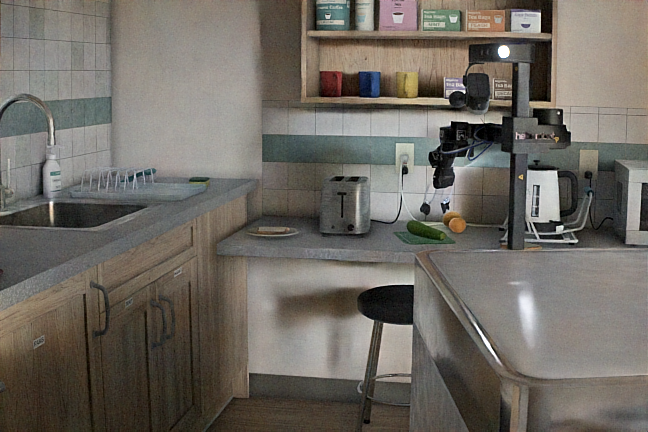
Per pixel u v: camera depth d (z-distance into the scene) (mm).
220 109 3550
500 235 3175
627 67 3249
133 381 2458
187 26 3523
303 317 3617
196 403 2997
